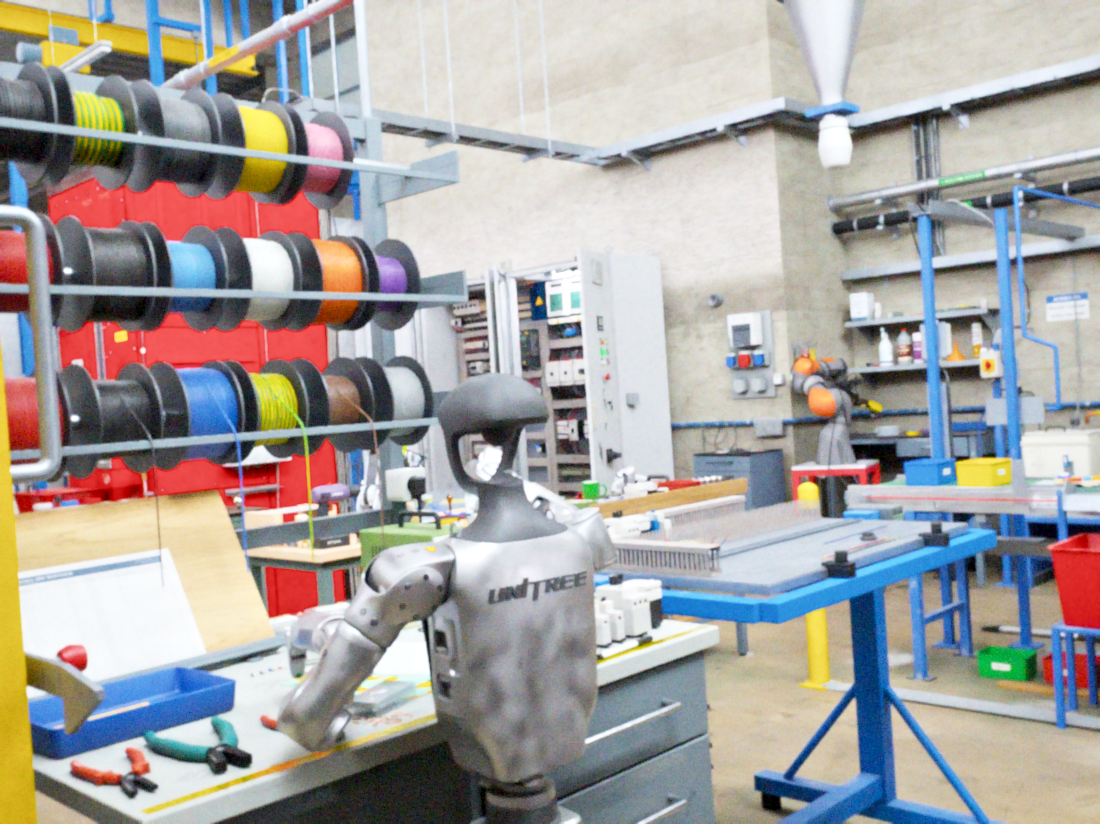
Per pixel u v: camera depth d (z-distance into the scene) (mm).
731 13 7158
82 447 1642
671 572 2287
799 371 6801
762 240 7096
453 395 1345
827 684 4563
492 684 1268
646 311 7455
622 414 7236
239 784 1226
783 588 2131
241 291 1841
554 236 8379
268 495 5904
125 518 1837
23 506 5860
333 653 1231
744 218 7182
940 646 5105
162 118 1815
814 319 7262
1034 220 5947
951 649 5059
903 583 6718
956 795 3324
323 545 3566
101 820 1206
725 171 7263
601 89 7967
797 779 3270
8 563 990
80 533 1769
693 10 7365
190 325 1981
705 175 7376
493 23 8704
